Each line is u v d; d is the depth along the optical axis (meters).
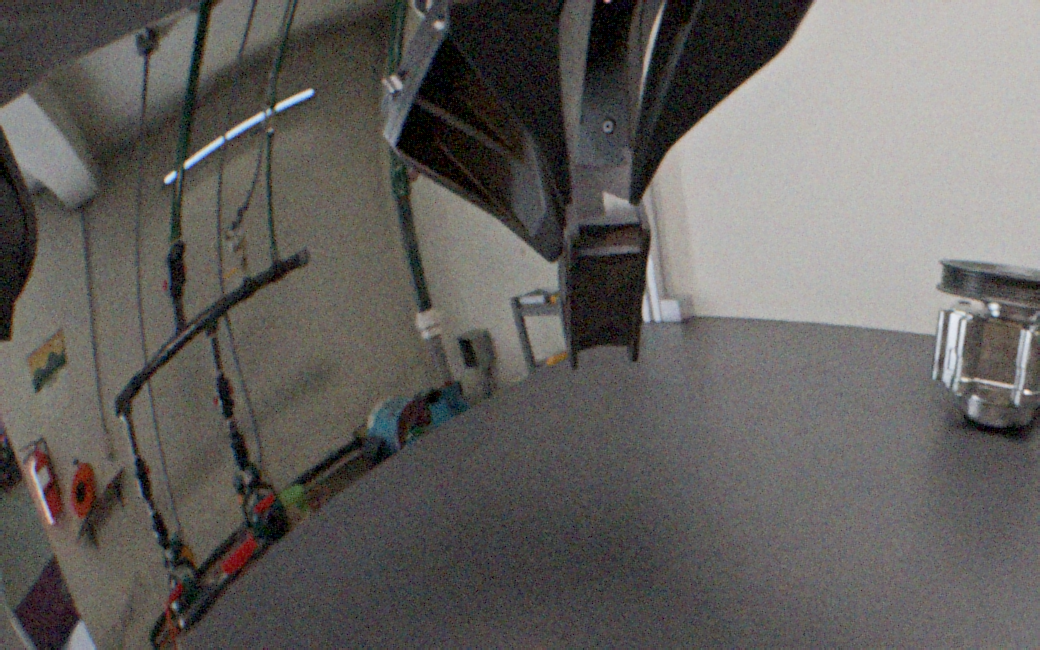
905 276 0.687
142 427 0.769
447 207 1.918
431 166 0.120
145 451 0.830
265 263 1.409
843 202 0.652
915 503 0.400
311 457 2.085
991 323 0.429
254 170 1.013
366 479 0.436
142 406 0.735
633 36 0.139
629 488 0.414
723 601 0.317
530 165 0.131
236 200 0.986
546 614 0.301
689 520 0.380
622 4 0.128
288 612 0.278
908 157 0.594
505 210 0.142
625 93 0.151
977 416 0.482
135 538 0.799
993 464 0.447
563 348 2.157
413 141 0.114
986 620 0.309
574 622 0.298
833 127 0.595
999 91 0.515
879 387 0.571
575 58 0.084
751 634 0.297
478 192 0.135
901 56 0.520
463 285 2.172
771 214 0.690
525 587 0.319
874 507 0.395
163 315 0.728
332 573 0.318
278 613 0.275
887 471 0.435
